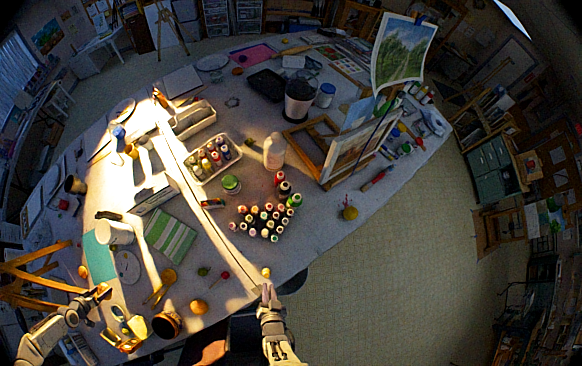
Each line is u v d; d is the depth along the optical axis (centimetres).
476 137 186.4
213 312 64.0
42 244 49.3
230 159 84.3
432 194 179.5
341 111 101.9
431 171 188.8
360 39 123.9
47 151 128.0
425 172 186.7
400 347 125.2
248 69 104.7
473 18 131.4
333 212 83.5
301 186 85.2
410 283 147.2
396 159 97.2
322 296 136.9
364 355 121.3
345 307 135.6
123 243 59.7
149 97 92.9
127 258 63.2
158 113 87.8
